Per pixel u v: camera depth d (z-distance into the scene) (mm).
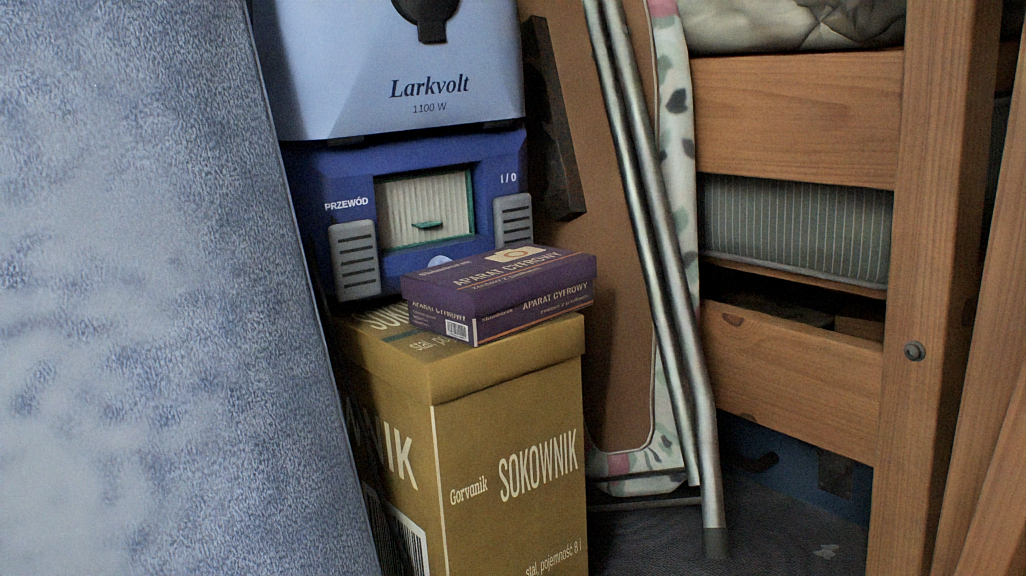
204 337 540
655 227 726
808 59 672
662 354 722
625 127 765
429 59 671
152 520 511
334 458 609
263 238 574
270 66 652
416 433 639
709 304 833
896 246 632
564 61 863
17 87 465
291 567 579
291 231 591
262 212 574
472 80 702
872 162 646
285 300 585
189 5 541
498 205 748
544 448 689
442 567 654
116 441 495
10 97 462
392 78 660
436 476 627
